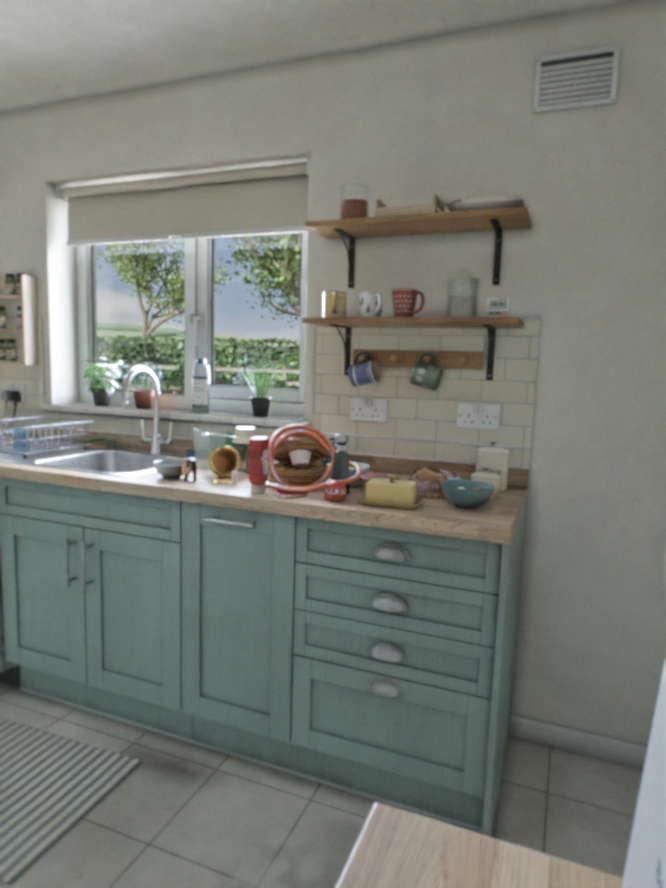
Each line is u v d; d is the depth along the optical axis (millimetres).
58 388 2826
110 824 1669
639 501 1911
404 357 2116
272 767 1925
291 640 1774
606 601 1981
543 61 1872
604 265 1876
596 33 1816
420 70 2019
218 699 1908
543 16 1860
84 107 2549
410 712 1664
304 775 1883
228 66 2234
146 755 1967
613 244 1860
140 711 2113
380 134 2093
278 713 1819
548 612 2054
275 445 1871
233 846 1607
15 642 2220
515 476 2027
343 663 1717
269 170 2310
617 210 1846
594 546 1976
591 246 1884
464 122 1985
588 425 1943
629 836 1685
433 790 1726
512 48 1907
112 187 2592
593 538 1975
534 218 1937
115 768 1892
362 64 2090
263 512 1763
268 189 2365
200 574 1876
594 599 1994
